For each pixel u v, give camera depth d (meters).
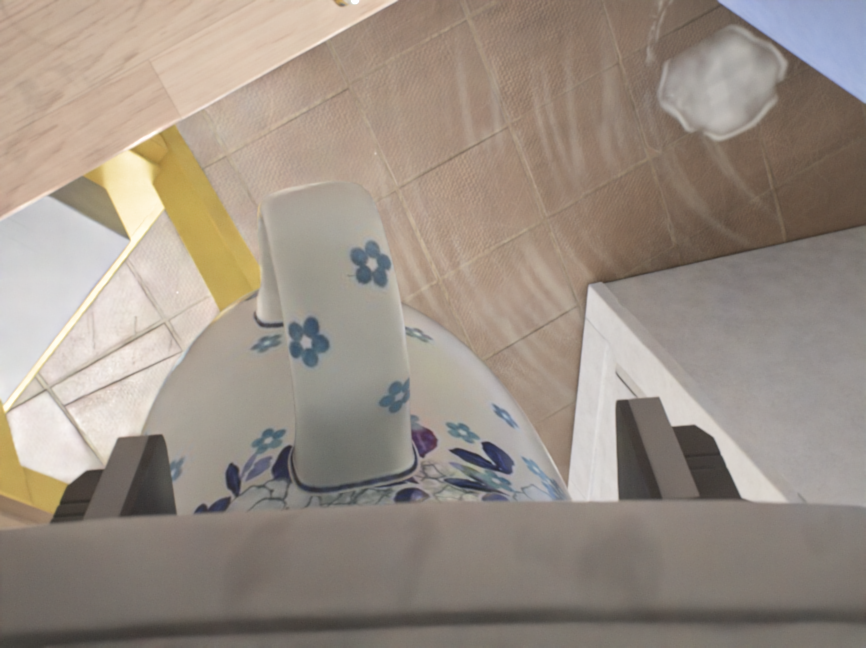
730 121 1.883
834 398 1.749
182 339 1.723
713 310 1.894
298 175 1.668
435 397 0.259
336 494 0.229
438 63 1.664
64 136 0.631
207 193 1.385
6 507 0.679
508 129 1.752
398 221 1.758
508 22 1.673
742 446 1.665
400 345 0.216
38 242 1.296
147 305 1.679
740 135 1.905
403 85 1.661
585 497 2.075
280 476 0.238
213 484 0.246
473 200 1.787
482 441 0.252
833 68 1.363
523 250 1.861
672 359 1.798
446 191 1.763
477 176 1.770
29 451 1.719
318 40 0.656
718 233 1.983
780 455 1.658
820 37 1.333
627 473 0.225
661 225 1.934
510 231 1.836
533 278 1.892
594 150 1.821
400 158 1.711
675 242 1.962
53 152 0.633
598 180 1.849
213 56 0.639
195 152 1.599
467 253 1.827
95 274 1.336
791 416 1.718
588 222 1.879
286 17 0.644
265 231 0.244
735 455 1.672
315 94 1.621
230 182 1.637
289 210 0.220
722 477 0.213
